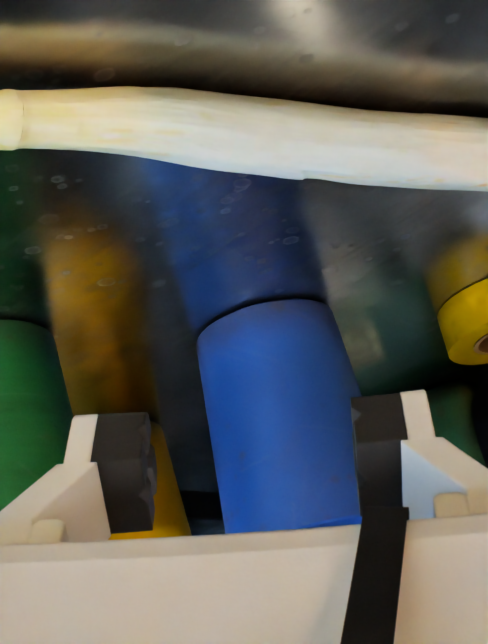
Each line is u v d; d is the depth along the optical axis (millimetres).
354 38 356
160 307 491
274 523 459
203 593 179
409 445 218
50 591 182
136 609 177
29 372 459
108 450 227
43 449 442
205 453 672
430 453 215
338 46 358
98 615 177
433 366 627
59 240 424
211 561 184
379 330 565
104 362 528
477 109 407
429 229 481
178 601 178
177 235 440
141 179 400
